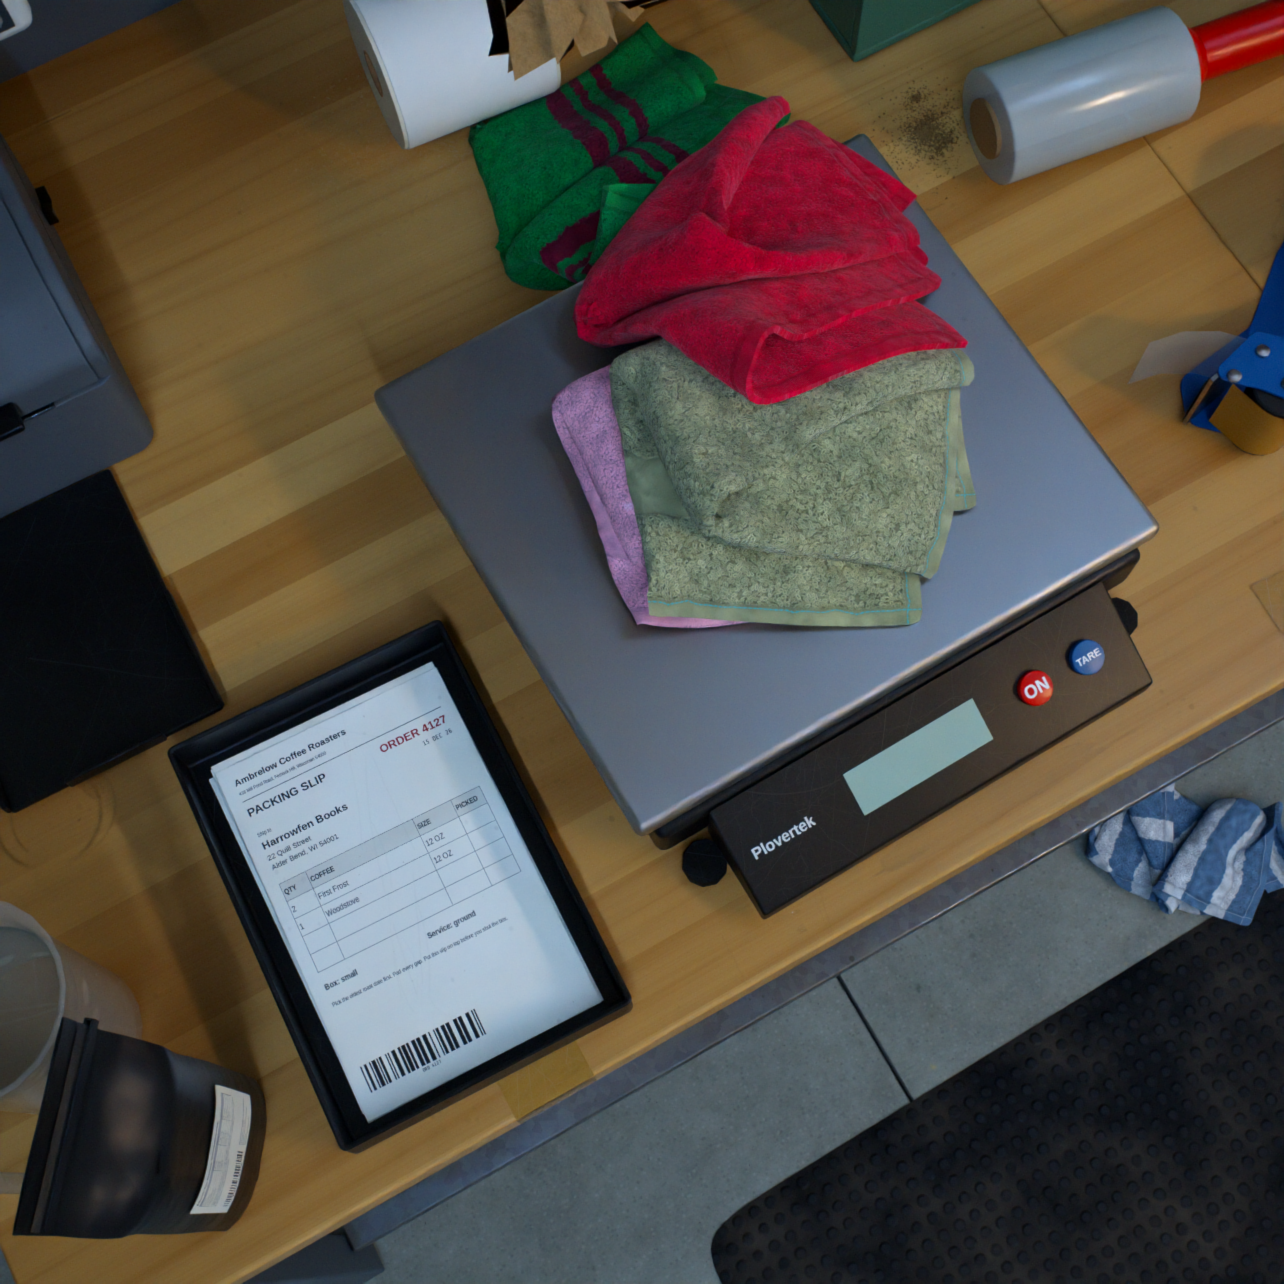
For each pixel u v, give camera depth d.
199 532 1.040
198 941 0.961
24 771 0.983
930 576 0.941
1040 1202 1.752
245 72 1.144
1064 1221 1.746
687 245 0.927
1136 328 1.069
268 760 0.984
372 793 0.977
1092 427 1.049
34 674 1.002
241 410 1.065
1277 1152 1.762
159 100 1.139
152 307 1.090
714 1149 1.785
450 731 0.987
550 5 0.800
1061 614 0.960
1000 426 0.976
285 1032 0.944
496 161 1.087
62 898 0.970
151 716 0.992
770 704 0.926
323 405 1.065
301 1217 0.913
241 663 1.013
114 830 0.982
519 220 1.068
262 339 1.081
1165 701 0.993
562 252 1.033
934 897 1.703
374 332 1.080
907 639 0.936
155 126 1.133
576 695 0.930
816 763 0.937
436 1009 0.937
